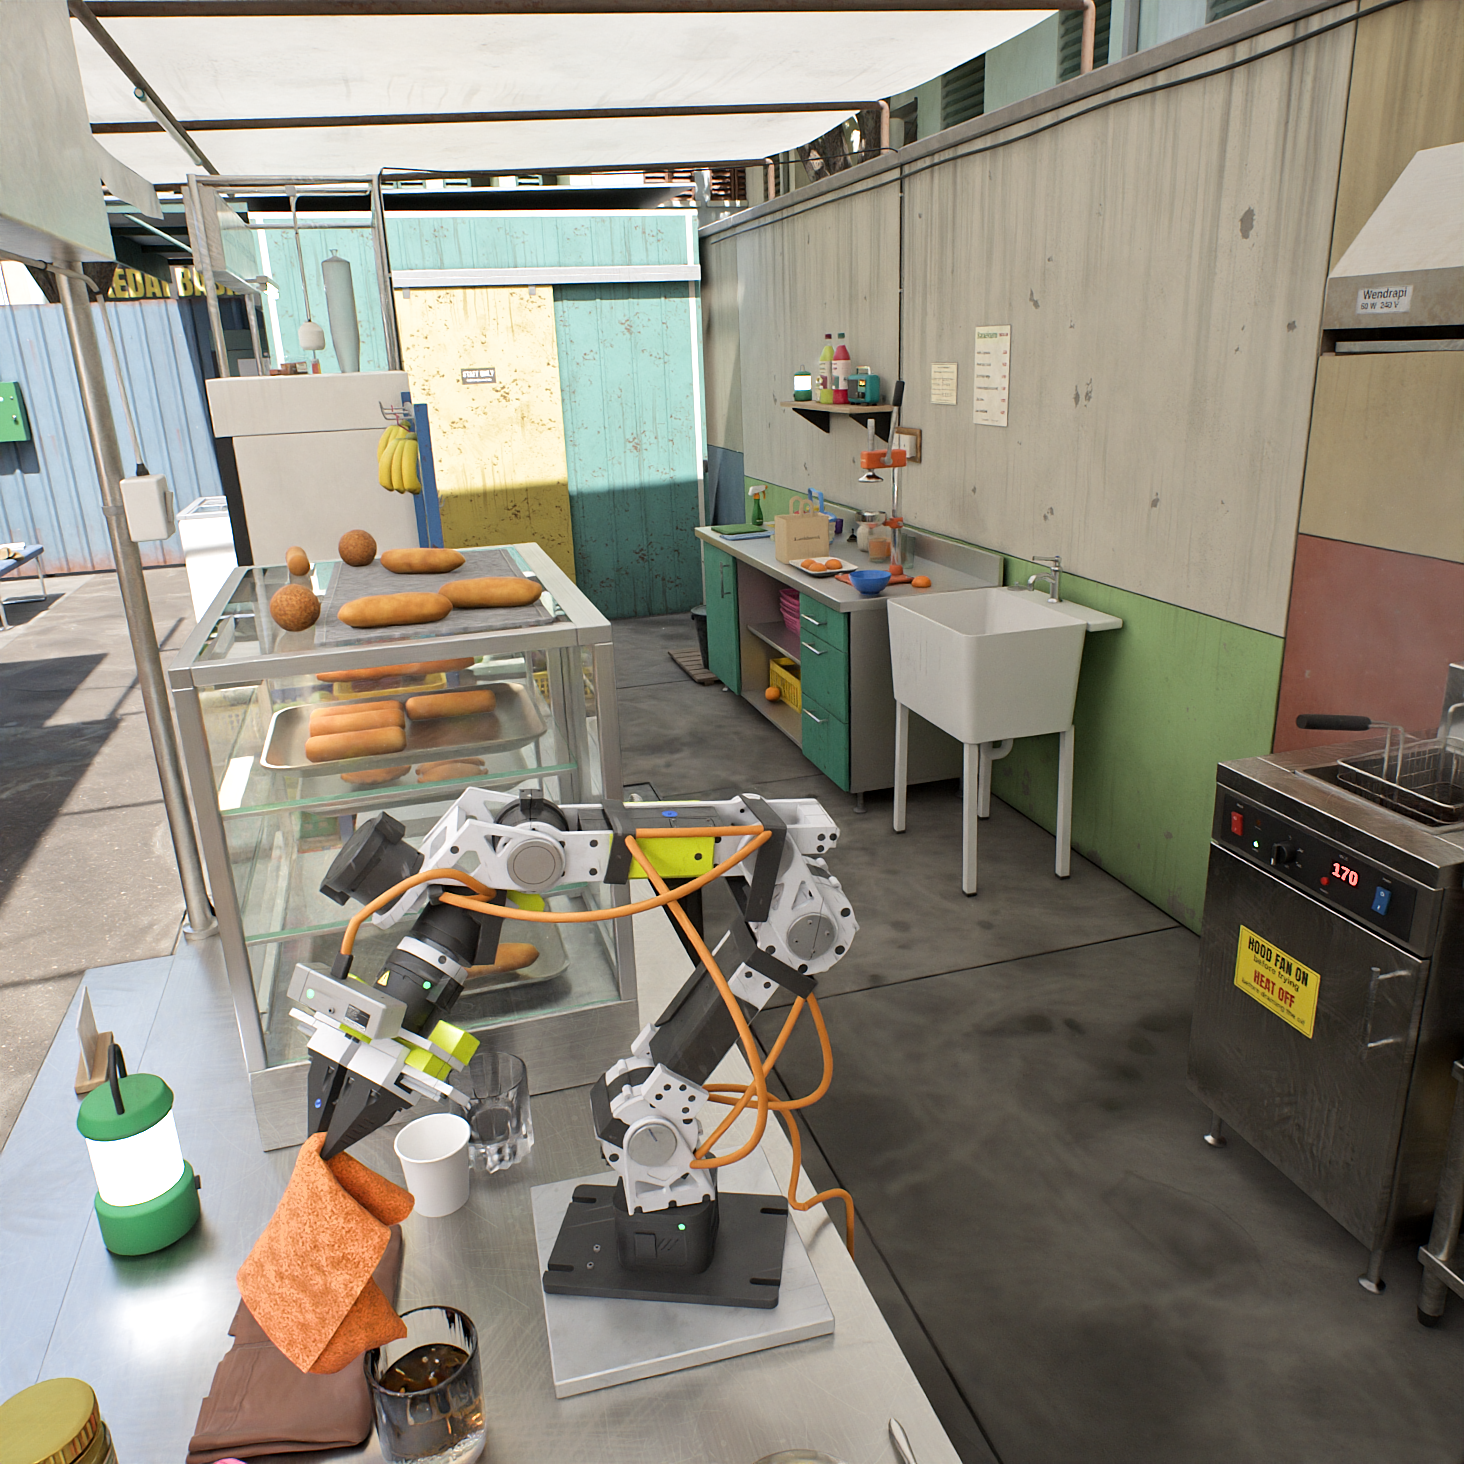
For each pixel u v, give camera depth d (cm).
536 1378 94.7
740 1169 115.3
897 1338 199.9
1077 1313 203.5
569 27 312.1
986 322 398.4
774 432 625.6
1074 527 362.7
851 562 457.6
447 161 504.8
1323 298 258.1
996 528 409.5
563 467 705.5
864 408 469.7
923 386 449.9
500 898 89.1
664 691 584.2
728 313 677.7
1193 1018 237.7
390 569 146.3
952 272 416.8
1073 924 337.7
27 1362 102.5
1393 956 185.5
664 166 572.5
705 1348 95.0
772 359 614.0
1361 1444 177.7
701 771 471.6
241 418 352.3
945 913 347.1
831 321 530.2
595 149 507.0
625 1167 97.7
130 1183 107.6
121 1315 102.7
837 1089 267.2
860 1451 87.4
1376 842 185.9
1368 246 194.0
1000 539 407.8
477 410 681.4
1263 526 284.2
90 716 580.3
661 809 94.7
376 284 650.7
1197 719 317.3
